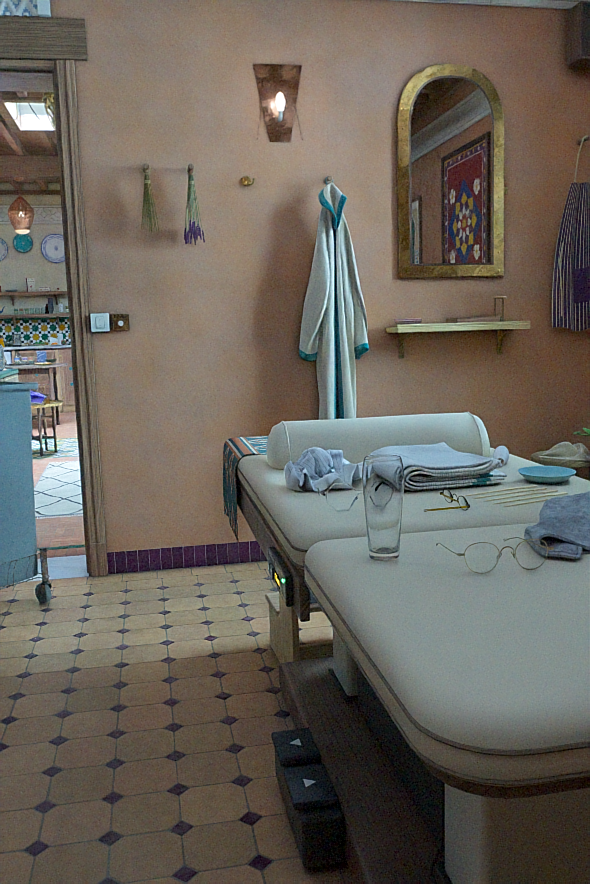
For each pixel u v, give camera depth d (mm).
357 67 3417
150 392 3439
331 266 3387
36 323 11028
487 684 750
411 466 1610
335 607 1049
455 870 1333
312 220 3471
